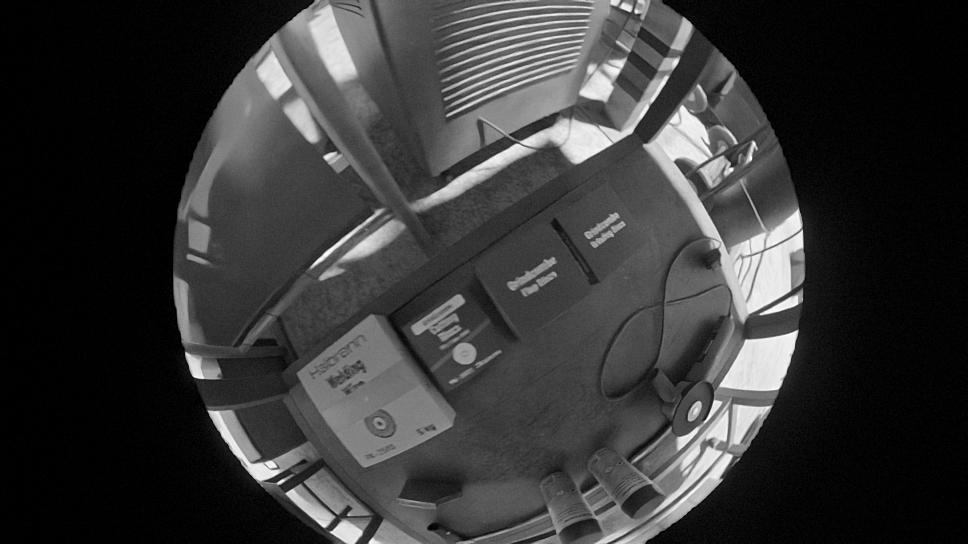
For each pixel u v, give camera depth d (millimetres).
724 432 612
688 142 835
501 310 411
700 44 164
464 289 444
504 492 413
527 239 402
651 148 546
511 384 457
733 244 645
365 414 383
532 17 303
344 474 407
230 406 212
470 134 581
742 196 504
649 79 524
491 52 364
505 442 436
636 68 532
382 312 476
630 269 493
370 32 235
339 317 707
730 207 579
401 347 441
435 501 340
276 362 618
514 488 415
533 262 397
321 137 453
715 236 510
